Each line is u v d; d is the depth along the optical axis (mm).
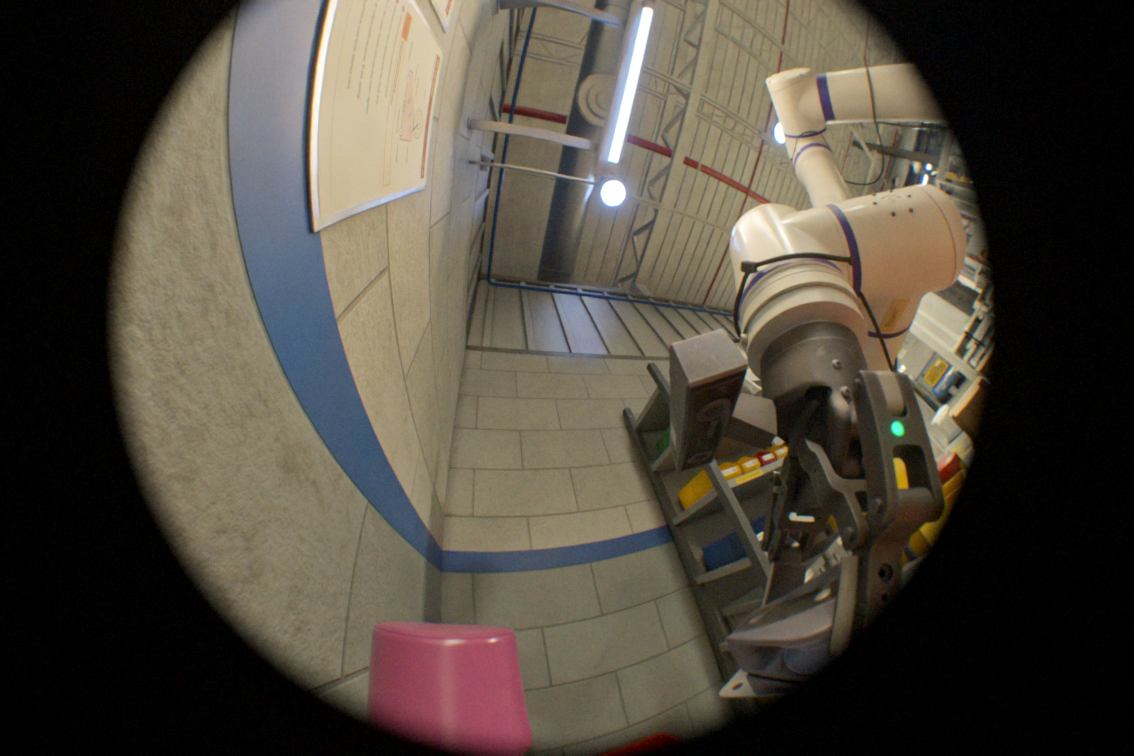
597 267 5180
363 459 230
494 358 1564
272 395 106
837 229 132
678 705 234
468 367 1451
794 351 115
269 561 66
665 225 4869
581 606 562
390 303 316
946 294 1947
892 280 105
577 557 715
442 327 730
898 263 97
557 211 3173
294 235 119
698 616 505
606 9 1788
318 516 130
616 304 2667
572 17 2625
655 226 3987
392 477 315
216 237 60
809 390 101
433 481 619
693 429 122
